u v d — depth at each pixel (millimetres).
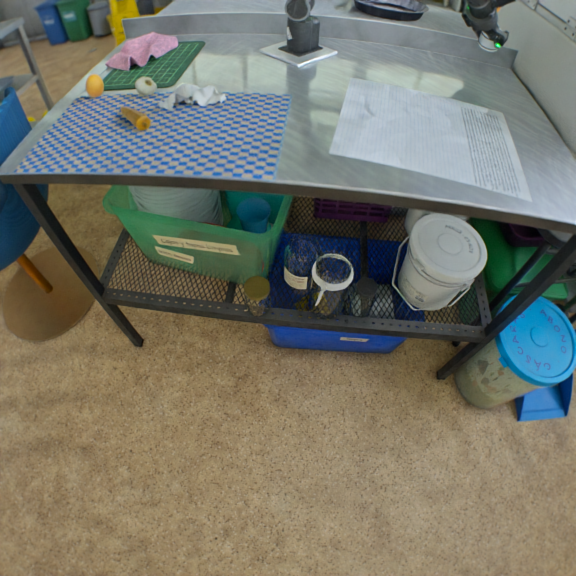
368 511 1013
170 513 998
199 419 1187
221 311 995
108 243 1626
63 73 2825
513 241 1182
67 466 1057
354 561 920
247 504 1028
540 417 1159
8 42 3616
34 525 921
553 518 938
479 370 1083
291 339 1255
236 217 1152
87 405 1191
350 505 1026
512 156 626
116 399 1212
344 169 578
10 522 912
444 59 890
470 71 855
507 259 1180
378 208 1220
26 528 910
